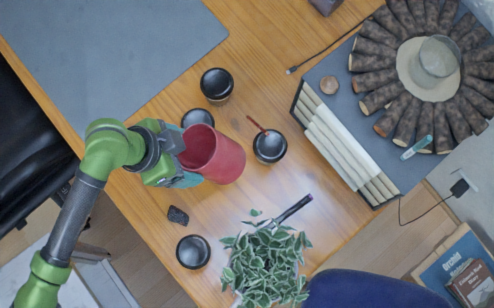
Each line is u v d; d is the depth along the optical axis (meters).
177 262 1.337
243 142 1.382
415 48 1.159
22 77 1.400
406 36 1.129
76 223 0.917
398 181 1.123
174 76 1.401
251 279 1.107
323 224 1.355
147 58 1.407
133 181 1.364
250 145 1.381
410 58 1.156
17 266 1.372
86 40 1.413
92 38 1.414
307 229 1.353
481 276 1.798
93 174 0.907
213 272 1.335
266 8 1.435
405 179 1.123
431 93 1.145
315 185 1.369
